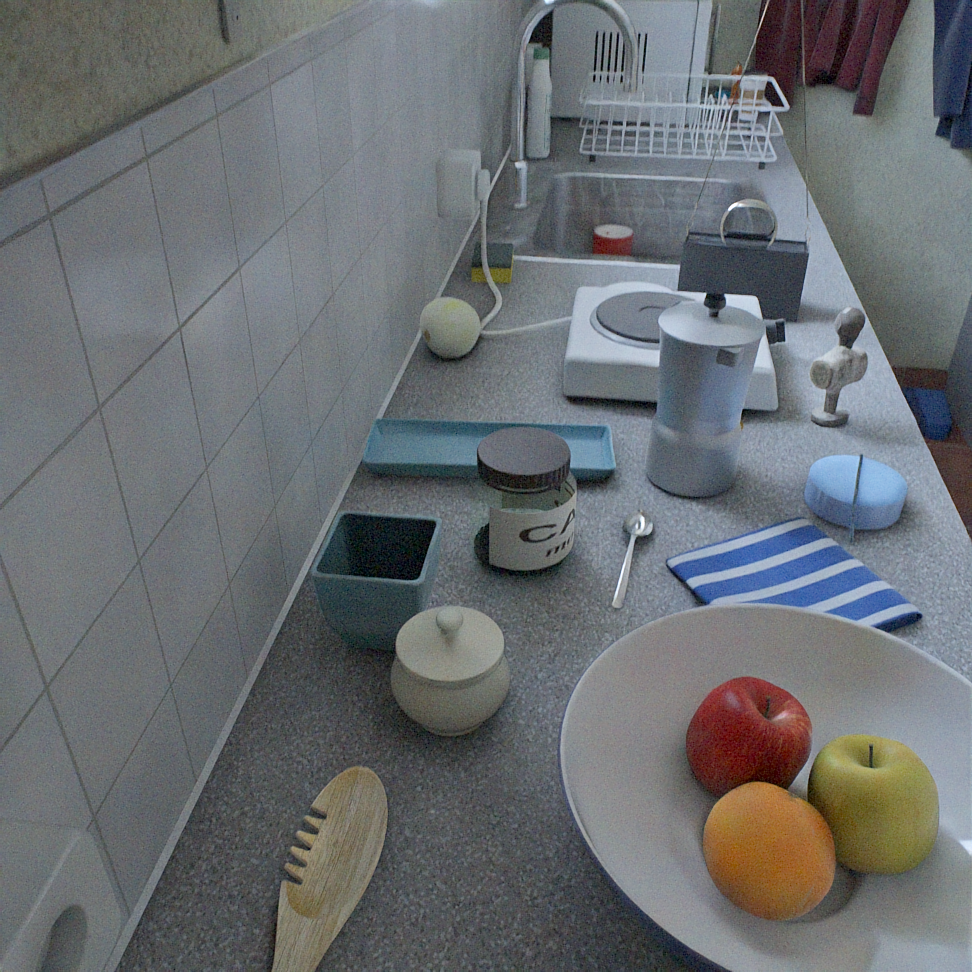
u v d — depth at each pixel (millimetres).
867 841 547
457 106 1408
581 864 604
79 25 453
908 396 2951
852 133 2659
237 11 618
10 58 405
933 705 625
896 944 530
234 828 626
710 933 531
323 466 883
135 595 539
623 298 1185
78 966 414
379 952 555
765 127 2251
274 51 674
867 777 548
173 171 541
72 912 416
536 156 2005
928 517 924
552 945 559
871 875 579
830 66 2441
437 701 654
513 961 551
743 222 1737
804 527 888
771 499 948
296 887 580
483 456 804
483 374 1174
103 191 470
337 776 647
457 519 918
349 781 646
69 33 446
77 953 417
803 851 527
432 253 1314
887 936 538
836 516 910
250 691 728
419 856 609
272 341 722
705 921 541
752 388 1065
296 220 753
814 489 924
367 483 969
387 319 1085
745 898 533
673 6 2108
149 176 514
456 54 1365
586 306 1194
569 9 2141
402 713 710
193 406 594
